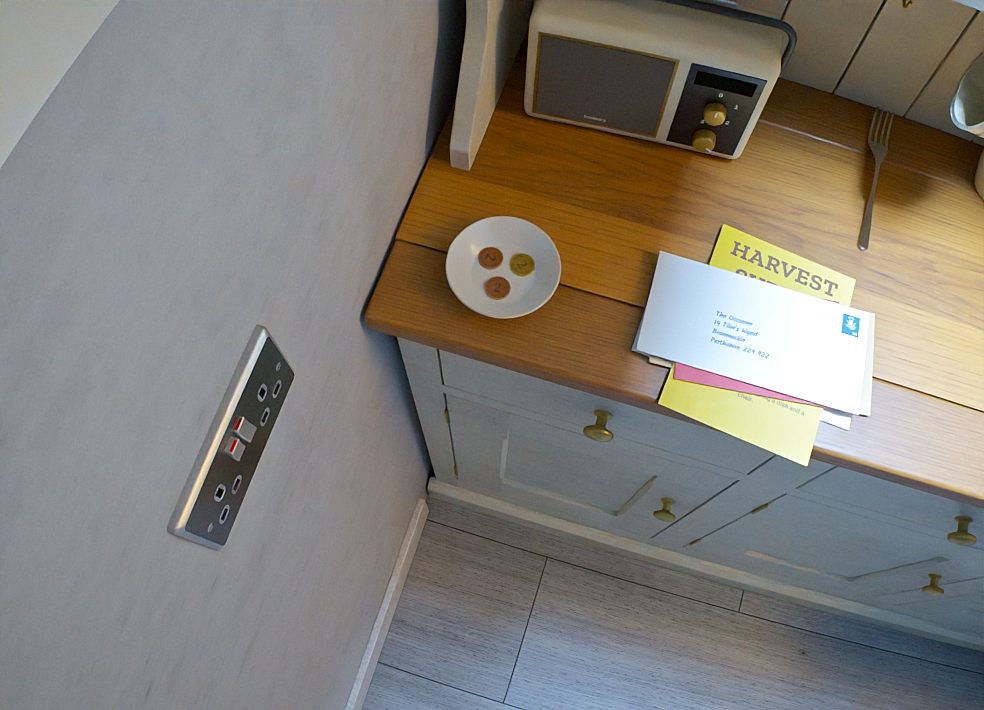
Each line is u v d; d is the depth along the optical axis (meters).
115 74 0.269
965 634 1.315
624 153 0.762
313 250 0.537
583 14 0.641
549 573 1.466
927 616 1.292
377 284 0.705
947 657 1.381
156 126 0.307
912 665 1.378
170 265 0.354
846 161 0.763
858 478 0.740
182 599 0.472
